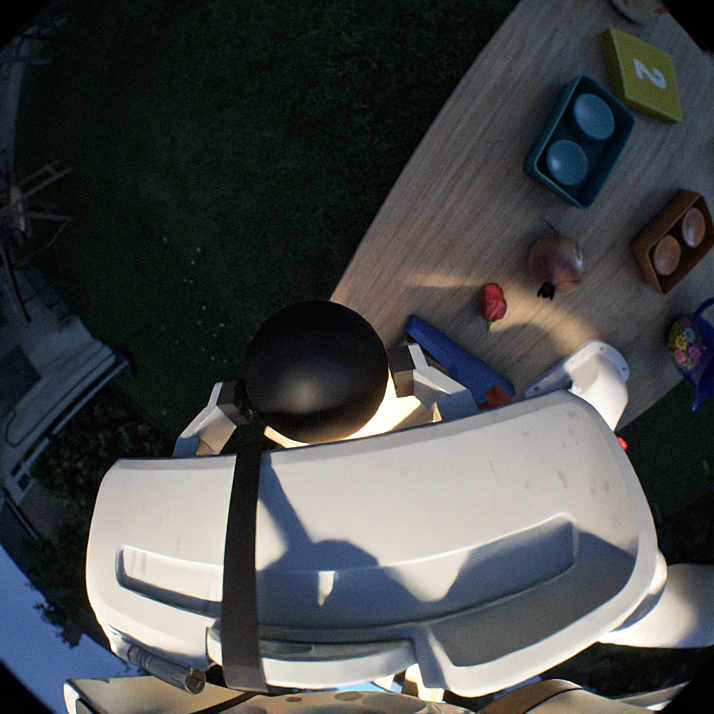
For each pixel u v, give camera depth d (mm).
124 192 1005
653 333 258
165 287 1351
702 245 134
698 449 831
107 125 729
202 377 1776
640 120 112
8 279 780
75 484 2061
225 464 76
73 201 1121
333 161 763
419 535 53
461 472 62
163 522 62
